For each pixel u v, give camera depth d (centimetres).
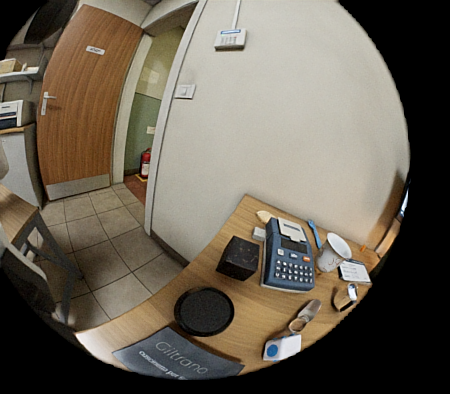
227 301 7.7
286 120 32.6
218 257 16.4
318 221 26.1
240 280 11.9
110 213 97.5
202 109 51.6
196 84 51.7
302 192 31.0
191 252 64.7
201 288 9.4
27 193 37.2
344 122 18.0
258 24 26.7
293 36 20.0
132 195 136.7
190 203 60.8
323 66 17.5
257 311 6.3
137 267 58.9
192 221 61.3
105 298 28.1
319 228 24.5
